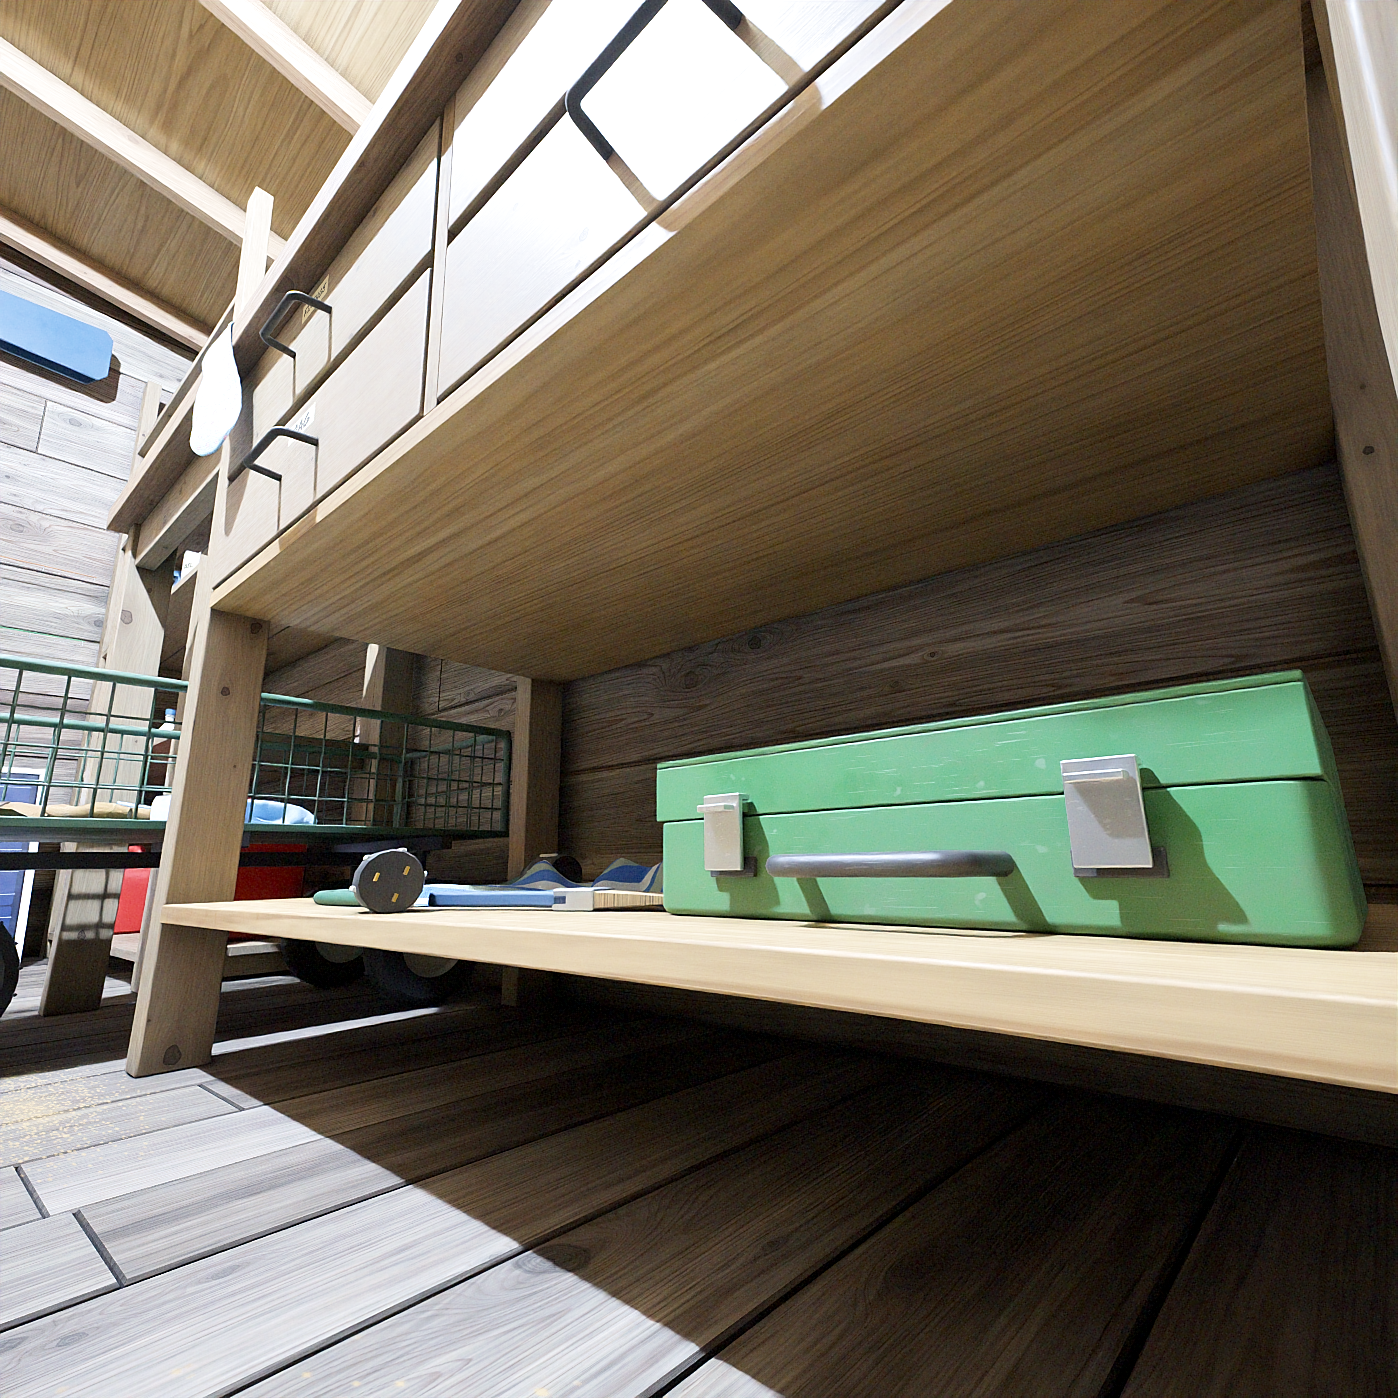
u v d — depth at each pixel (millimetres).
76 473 2384
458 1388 312
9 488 2260
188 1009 842
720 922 400
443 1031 991
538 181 497
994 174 359
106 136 1962
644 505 671
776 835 416
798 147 344
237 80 1862
